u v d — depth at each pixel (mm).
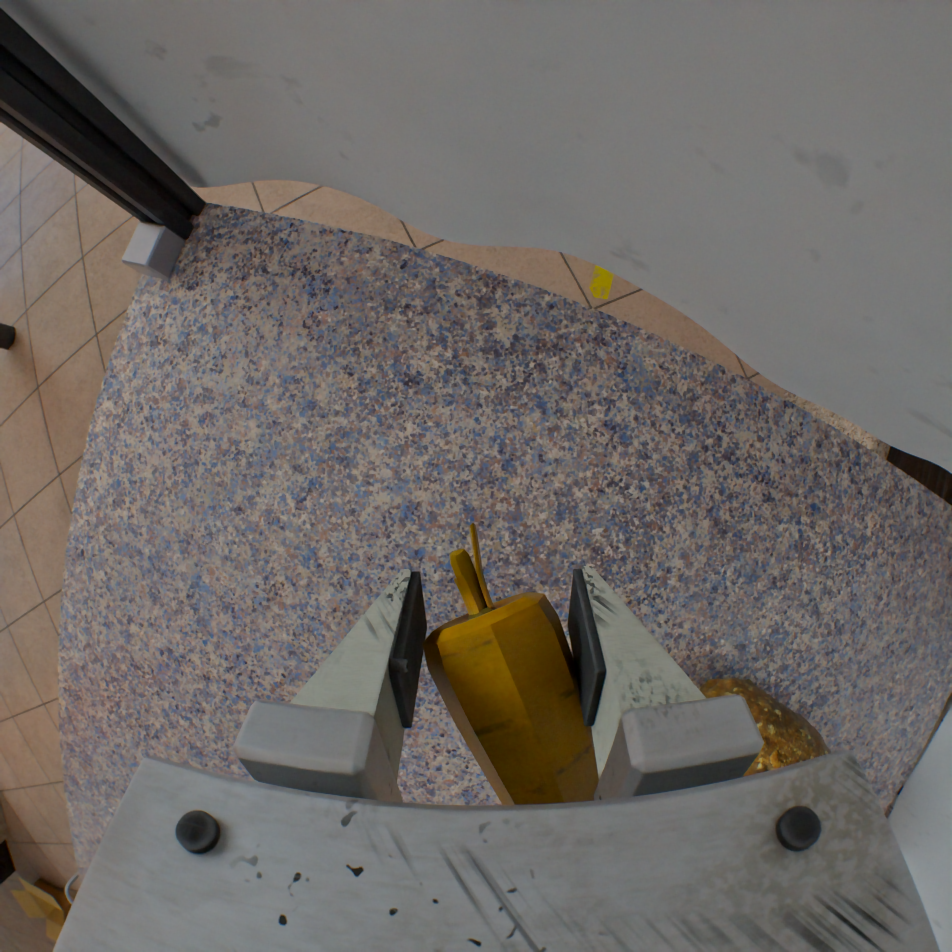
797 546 250
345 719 64
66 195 1007
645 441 249
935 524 248
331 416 251
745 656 252
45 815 1075
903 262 105
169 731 258
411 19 92
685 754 54
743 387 247
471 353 249
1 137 1000
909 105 57
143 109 156
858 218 106
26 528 1037
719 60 84
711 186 139
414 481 251
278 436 251
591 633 88
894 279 114
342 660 81
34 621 1046
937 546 248
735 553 250
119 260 1012
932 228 84
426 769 256
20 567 1041
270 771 58
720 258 179
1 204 1009
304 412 251
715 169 129
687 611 251
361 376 250
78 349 1021
